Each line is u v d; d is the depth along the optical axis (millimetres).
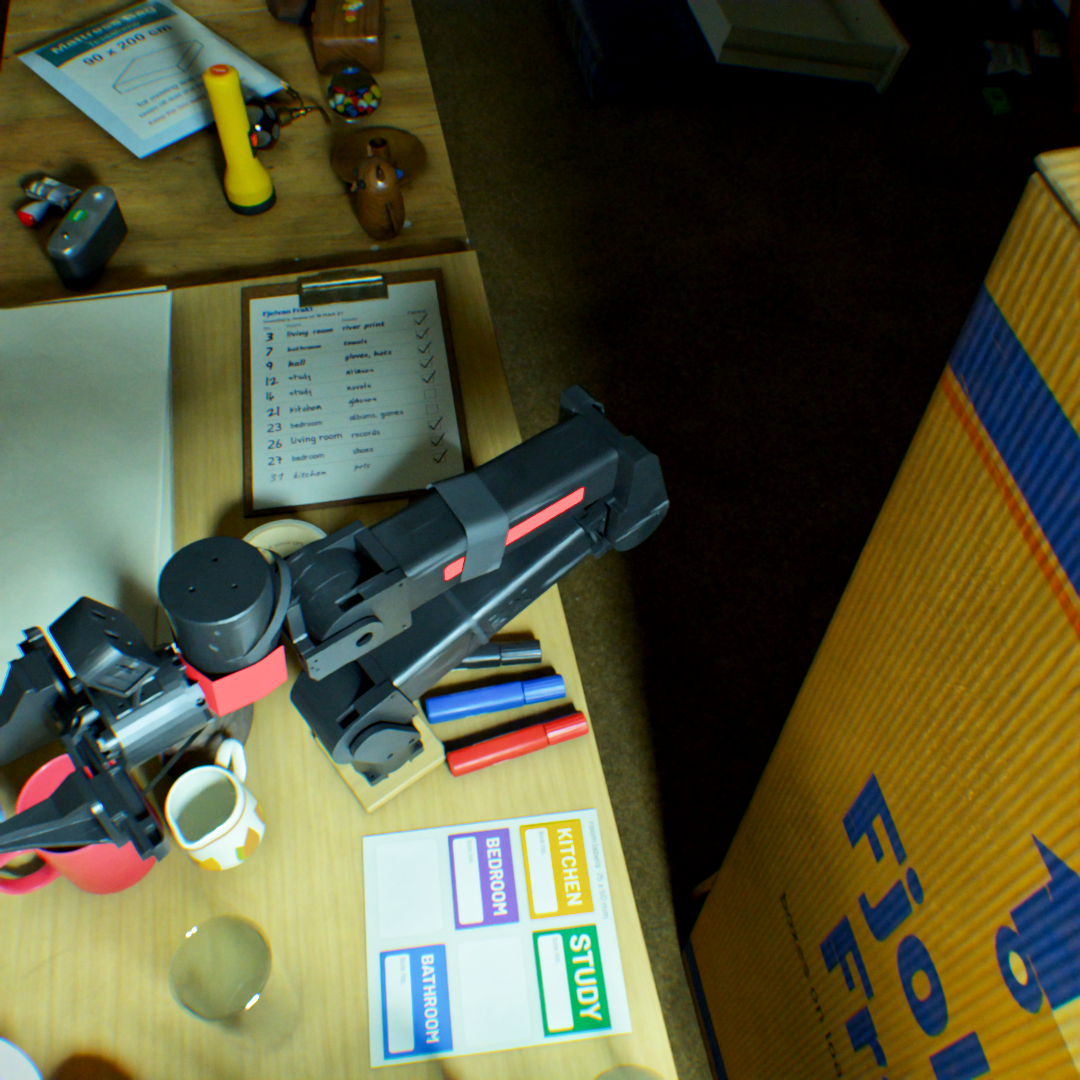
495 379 1181
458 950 841
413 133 1493
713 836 1667
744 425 2135
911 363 2232
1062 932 537
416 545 727
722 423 2138
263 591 625
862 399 2176
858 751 766
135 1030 809
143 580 1000
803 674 1825
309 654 683
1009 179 2572
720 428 2130
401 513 742
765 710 1787
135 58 1534
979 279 2376
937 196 2535
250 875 874
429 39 2891
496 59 2841
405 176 1431
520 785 919
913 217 2492
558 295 2340
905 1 2892
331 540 718
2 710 648
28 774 922
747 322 2297
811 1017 977
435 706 939
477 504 747
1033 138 2662
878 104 2738
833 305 2327
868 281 2370
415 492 1089
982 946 624
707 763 1734
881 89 2745
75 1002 820
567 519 841
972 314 531
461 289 1261
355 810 906
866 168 2592
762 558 1958
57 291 1312
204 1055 799
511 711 958
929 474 599
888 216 2494
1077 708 495
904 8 2908
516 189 2541
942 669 620
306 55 1597
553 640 998
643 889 1620
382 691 802
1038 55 2849
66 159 1456
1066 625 494
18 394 1128
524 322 2293
